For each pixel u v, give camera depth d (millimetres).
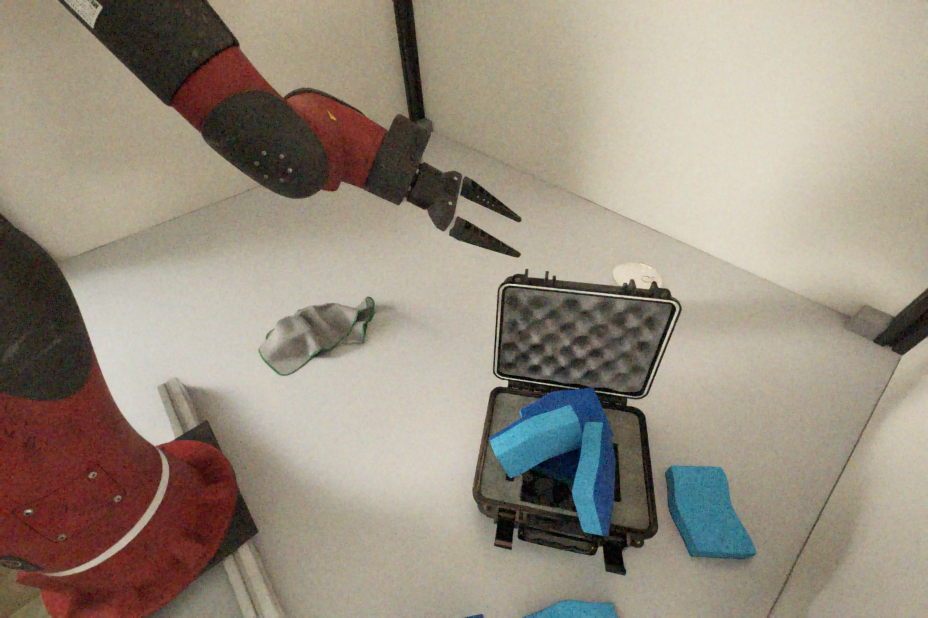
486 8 929
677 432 563
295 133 365
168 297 821
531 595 442
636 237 877
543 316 483
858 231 623
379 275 834
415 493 525
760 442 547
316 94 461
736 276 775
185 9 300
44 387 291
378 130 488
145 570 421
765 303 723
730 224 763
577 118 896
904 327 609
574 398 499
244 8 902
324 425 600
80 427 318
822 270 687
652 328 464
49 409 296
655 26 689
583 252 851
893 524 345
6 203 819
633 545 414
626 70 763
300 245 923
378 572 465
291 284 829
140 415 629
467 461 550
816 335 667
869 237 616
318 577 465
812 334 669
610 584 445
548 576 454
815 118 593
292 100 423
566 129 933
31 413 288
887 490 391
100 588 408
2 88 736
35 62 745
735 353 651
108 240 967
